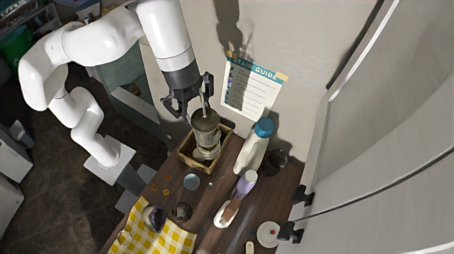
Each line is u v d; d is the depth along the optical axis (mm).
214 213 694
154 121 1593
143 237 585
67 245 1073
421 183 84
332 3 361
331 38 424
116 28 225
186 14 570
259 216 712
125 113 1904
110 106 2071
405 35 172
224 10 505
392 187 112
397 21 200
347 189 177
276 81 607
